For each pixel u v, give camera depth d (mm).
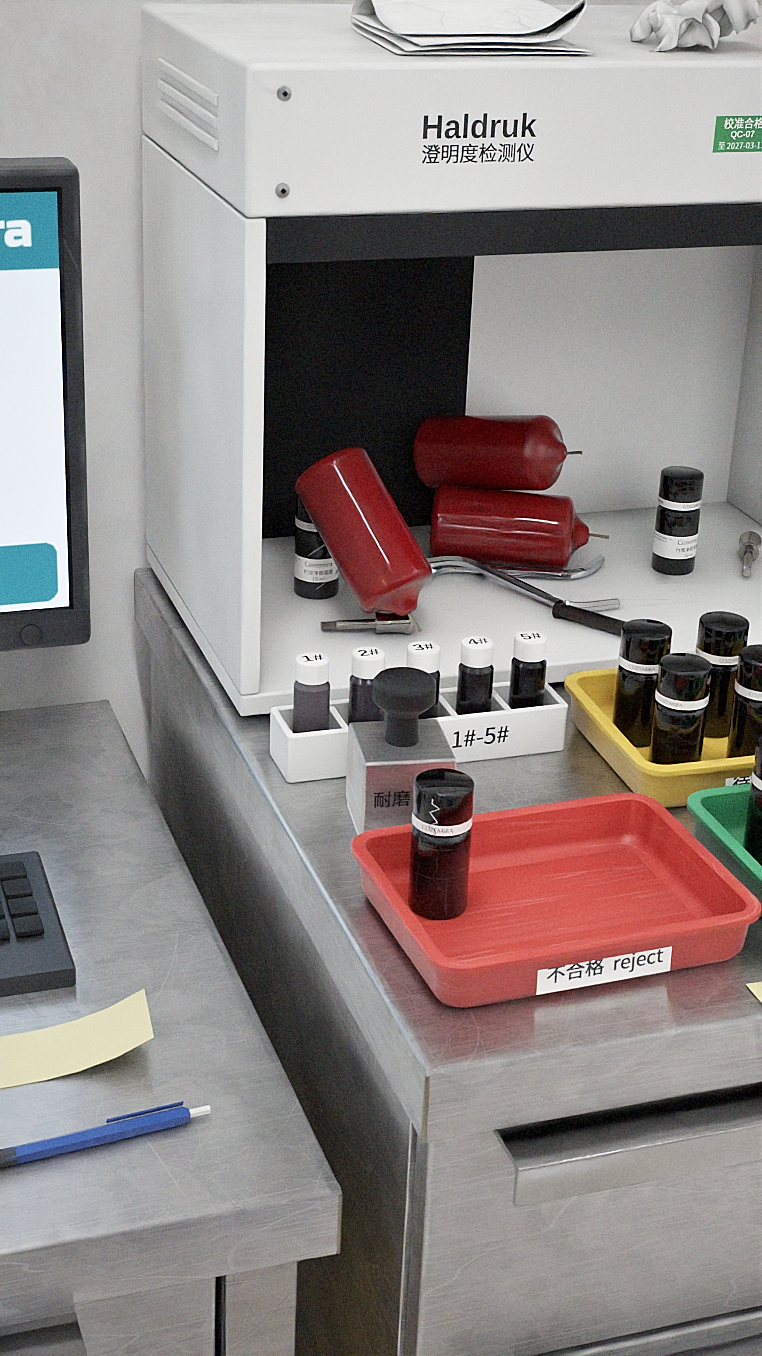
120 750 1370
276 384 1369
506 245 1112
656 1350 1033
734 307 1457
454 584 1349
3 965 1102
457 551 1364
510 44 1096
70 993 1102
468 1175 943
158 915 1179
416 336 1387
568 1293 997
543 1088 908
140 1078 1035
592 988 947
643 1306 1018
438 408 1415
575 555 1408
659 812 1046
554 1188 917
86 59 1289
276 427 1382
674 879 1029
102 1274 936
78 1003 1094
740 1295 1038
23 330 1205
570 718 1214
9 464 1237
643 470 1490
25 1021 1076
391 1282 1005
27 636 1287
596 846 1060
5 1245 916
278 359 1361
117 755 1363
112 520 1426
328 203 1069
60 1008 1089
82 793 1312
